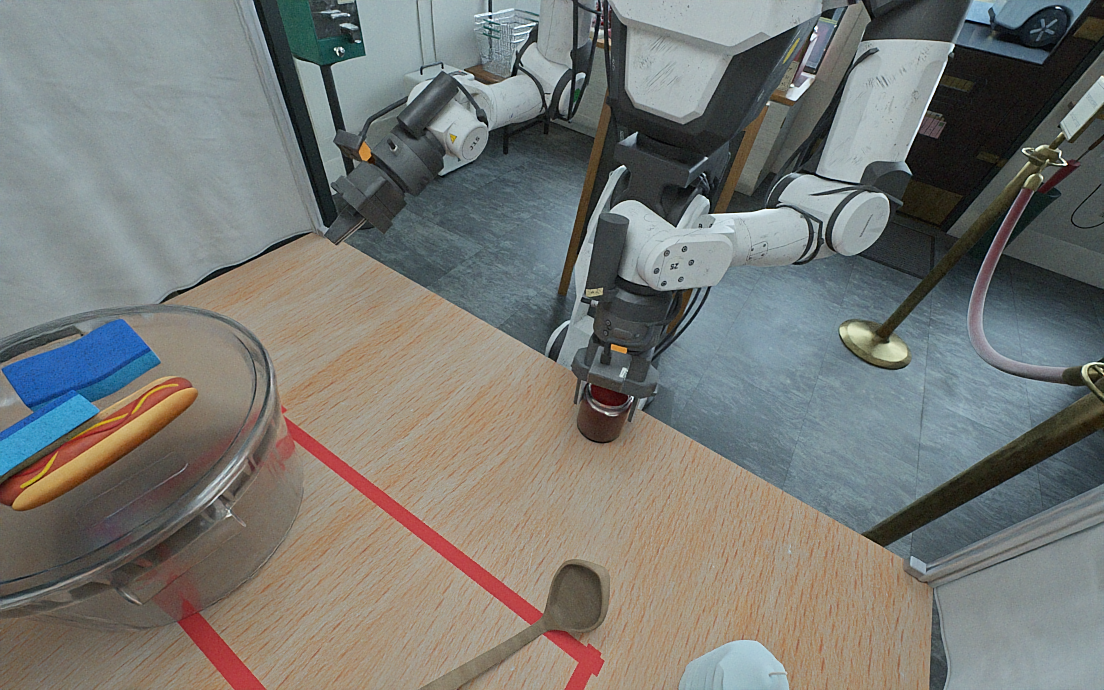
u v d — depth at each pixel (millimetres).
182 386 437
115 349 456
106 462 391
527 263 2202
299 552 558
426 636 514
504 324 1900
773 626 560
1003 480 882
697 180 723
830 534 651
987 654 508
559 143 3178
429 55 2534
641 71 600
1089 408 738
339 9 1664
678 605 565
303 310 834
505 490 642
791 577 603
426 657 500
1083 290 2607
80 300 721
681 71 572
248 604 516
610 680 505
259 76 768
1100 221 2493
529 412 736
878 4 460
